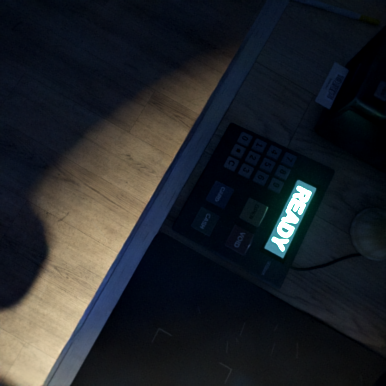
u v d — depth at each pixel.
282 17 0.479
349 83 0.395
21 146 1.224
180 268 0.406
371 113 0.351
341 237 0.435
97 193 1.223
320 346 0.407
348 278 0.427
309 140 0.452
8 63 1.270
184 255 0.409
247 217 0.386
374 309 0.424
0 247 1.161
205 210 0.394
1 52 1.274
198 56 1.349
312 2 0.479
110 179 1.236
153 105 1.298
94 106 1.275
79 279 1.169
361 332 0.418
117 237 1.205
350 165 0.452
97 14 1.337
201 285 0.406
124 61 1.315
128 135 1.269
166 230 0.415
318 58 0.474
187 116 1.303
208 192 0.407
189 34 1.361
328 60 0.475
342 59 0.477
